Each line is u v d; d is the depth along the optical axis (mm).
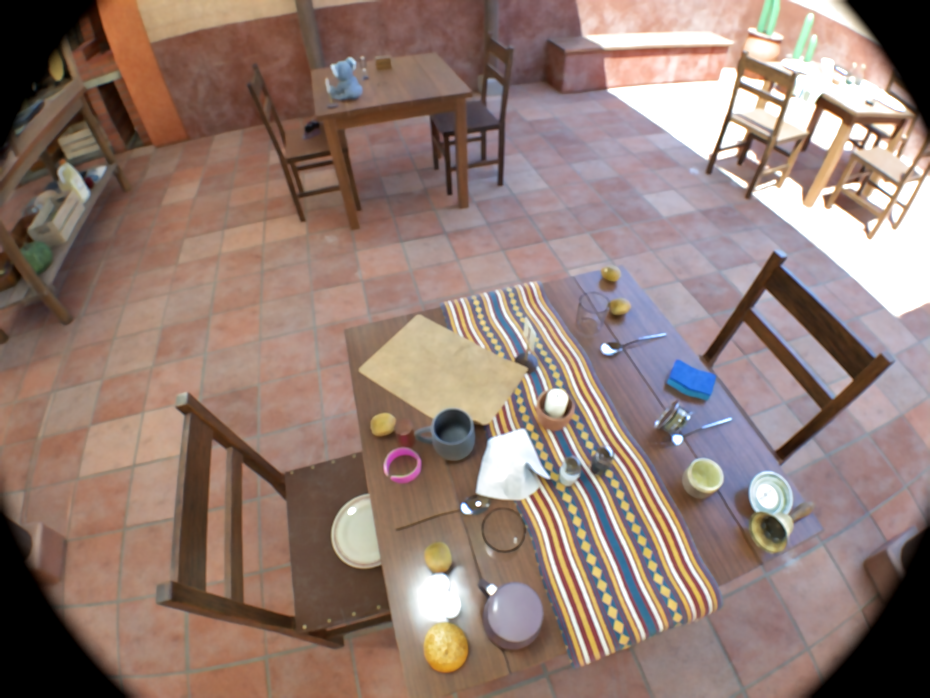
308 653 1266
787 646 1204
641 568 755
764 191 2981
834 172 3206
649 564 759
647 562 761
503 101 2615
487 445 932
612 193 2962
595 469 859
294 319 2239
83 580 1371
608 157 3315
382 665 1247
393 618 716
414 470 866
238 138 3796
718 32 4531
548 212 2827
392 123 3832
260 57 3552
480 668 663
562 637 689
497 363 1074
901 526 1405
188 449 807
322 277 2453
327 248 2631
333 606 978
